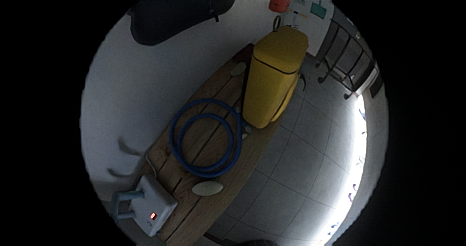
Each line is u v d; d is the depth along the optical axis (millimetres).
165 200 242
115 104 186
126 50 140
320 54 1179
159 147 368
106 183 165
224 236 544
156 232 190
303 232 492
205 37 361
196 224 263
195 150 366
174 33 158
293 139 824
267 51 151
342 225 254
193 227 257
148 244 128
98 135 140
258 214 620
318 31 813
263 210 630
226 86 463
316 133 834
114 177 221
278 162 764
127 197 152
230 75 487
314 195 632
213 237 523
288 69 145
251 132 387
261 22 618
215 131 404
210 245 411
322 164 727
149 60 230
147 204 222
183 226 255
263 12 536
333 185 635
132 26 81
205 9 144
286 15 907
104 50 63
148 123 350
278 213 610
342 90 1048
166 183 318
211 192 271
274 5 460
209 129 393
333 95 1002
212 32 370
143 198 229
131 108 252
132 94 235
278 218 592
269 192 683
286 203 638
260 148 365
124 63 158
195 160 353
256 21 561
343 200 535
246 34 583
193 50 359
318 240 377
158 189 264
